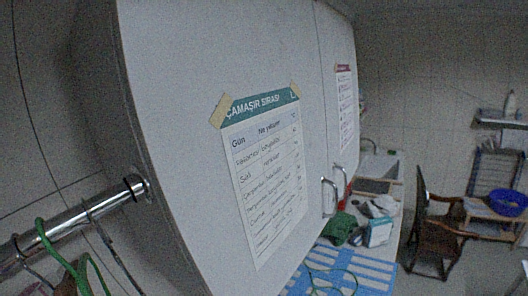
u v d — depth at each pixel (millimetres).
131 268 456
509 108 1278
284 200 391
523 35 997
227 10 232
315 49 453
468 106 1646
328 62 527
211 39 220
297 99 396
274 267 391
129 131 187
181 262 265
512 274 1055
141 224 340
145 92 169
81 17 202
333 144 604
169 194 199
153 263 502
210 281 251
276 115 342
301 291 922
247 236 309
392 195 1532
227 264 277
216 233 256
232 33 245
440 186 2109
